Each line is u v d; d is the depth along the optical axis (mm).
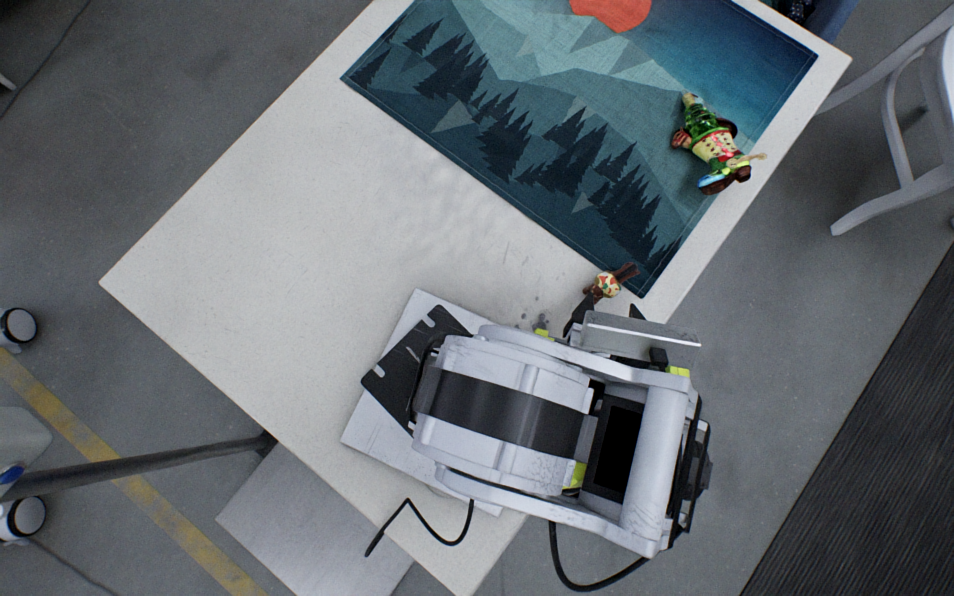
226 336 604
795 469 1411
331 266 623
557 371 223
